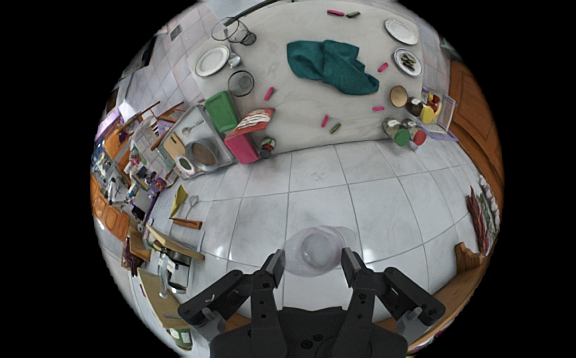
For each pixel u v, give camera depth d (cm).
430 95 25.5
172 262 18.3
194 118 39.0
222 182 56.3
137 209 56.0
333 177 40.5
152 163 60.3
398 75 21.0
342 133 46.9
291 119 43.1
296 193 40.1
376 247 23.2
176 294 18.1
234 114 34.5
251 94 34.0
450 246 11.1
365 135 46.3
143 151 46.3
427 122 23.4
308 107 38.9
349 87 29.5
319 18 10.3
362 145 47.3
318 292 20.3
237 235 35.0
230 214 41.4
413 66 14.1
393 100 29.6
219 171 64.8
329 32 14.9
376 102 33.3
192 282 23.9
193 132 45.0
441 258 11.4
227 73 25.5
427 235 18.2
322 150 51.1
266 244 31.3
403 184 30.7
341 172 40.9
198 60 16.1
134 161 40.0
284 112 40.7
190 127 42.2
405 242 20.6
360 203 32.0
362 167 39.9
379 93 30.0
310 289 21.2
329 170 42.9
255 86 31.7
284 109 39.7
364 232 26.6
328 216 32.4
